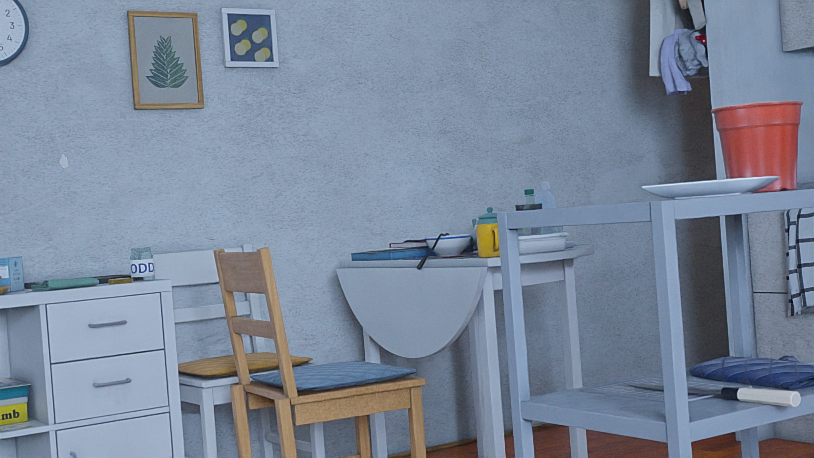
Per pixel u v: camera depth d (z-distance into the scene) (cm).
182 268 380.1
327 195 416.2
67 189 365.5
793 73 427.2
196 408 386.5
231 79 397.3
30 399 335.0
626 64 498.0
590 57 486.9
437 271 343.5
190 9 390.0
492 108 457.9
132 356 334.0
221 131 394.7
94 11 372.1
